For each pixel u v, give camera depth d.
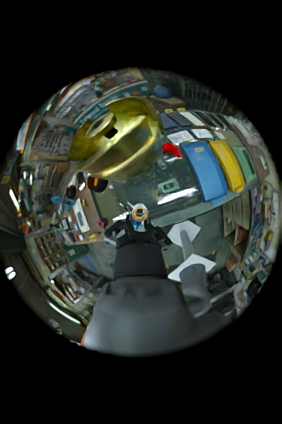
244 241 0.301
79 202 0.468
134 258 0.081
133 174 0.117
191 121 0.127
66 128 0.991
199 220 1.006
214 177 0.189
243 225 0.278
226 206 0.634
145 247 0.096
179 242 1.172
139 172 0.117
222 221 0.824
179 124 0.163
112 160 0.071
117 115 0.071
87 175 0.351
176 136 0.202
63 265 1.218
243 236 0.310
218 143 0.117
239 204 0.336
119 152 0.062
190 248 0.672
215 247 0.924
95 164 0.066
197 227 1.021
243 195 0.239
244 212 0.258
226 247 0.799
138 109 0.051
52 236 1.388
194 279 0.303
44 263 0.716
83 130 0.072
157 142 0.069
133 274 0.064
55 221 1.732
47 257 0.869
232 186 0.138
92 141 0.104
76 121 0.542
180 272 0.455
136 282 0.051
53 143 0.925
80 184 0.434
